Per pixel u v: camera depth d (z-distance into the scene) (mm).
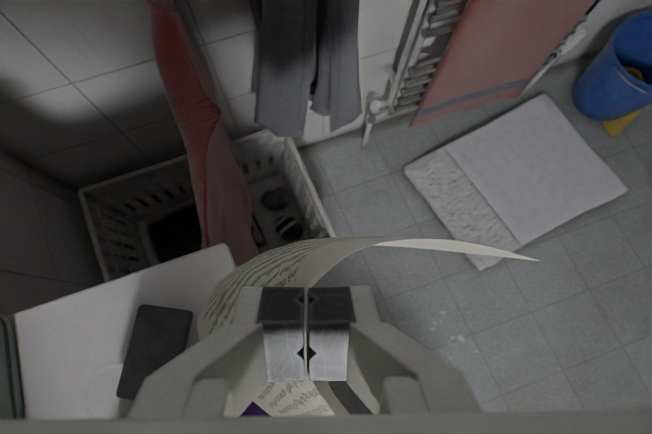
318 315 86
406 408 62
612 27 1337
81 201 1056
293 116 790
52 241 905
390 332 80
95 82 774
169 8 614
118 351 434
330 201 1338
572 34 1125
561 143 1363
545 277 1288
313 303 90
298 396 180
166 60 553
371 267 1288
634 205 1351
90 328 440
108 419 52
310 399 166
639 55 1357
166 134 1025
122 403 422
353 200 1340
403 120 1412
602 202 1315
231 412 67
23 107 770
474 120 1417
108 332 439
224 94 953
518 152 1351
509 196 1314
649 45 1317
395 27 936
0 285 690
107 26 667
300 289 96
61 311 444
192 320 444
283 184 1346
